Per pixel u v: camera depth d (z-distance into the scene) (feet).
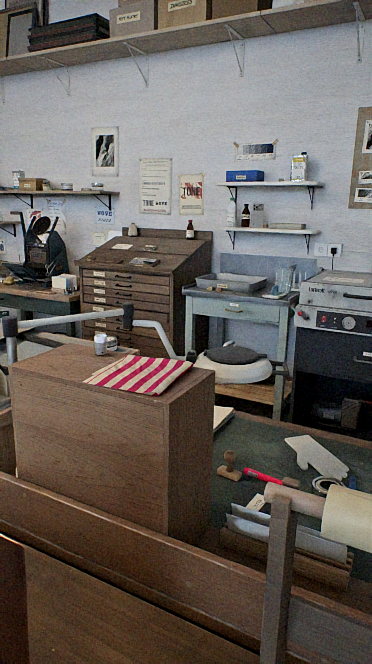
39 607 2.577
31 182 12.870
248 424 4.852
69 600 2.626
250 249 11.100
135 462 2.682
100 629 2.450
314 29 9.426
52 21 12.273
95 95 12.159
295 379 8.859
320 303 8.247
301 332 8.597
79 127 12.613
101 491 2.869
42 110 13.068
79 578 2.781
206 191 11.299
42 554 2.966
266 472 3.981
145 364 3.026
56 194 13.500
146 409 2.555
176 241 11.380
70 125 12.737
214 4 9.270
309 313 8.380
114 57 11.541
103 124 12.239
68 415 2.857
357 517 1.680
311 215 10.264
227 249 11.377
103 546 2.875
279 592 1.903
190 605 2.640
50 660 2.279
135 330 10.813
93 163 12.645
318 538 2.813
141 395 2.574
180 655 2.316
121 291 10.753
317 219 10.222
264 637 1.992
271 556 1.882
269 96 10.123
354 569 2.929
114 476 2.787
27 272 11.989
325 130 9.747
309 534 2.924
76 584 2.737
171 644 2.373
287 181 9.678
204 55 10.589
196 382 2.777
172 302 10.153
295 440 4.472
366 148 9.409
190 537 2.995
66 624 2.476
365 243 9.870
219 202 11.205
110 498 2.845
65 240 13.725
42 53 11.358
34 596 2.648
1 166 14.267
